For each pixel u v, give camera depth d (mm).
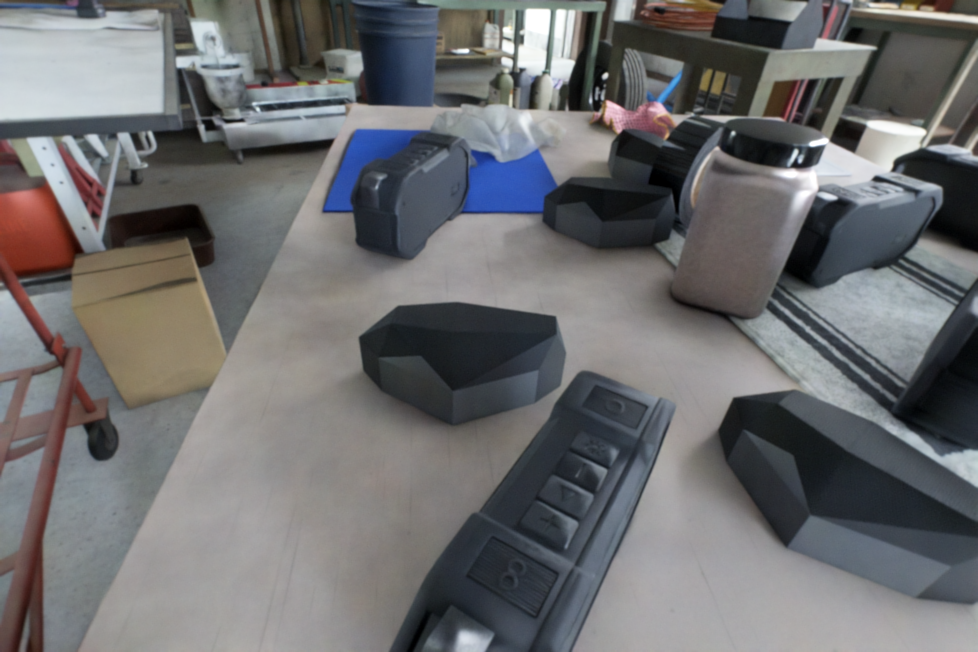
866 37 3969
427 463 357
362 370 431
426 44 1556
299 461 352
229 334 1726
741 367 461
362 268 565
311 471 346
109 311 1263
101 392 1480
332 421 383
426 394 383
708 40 1817
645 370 450
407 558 301
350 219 663
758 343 488
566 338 482
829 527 296
